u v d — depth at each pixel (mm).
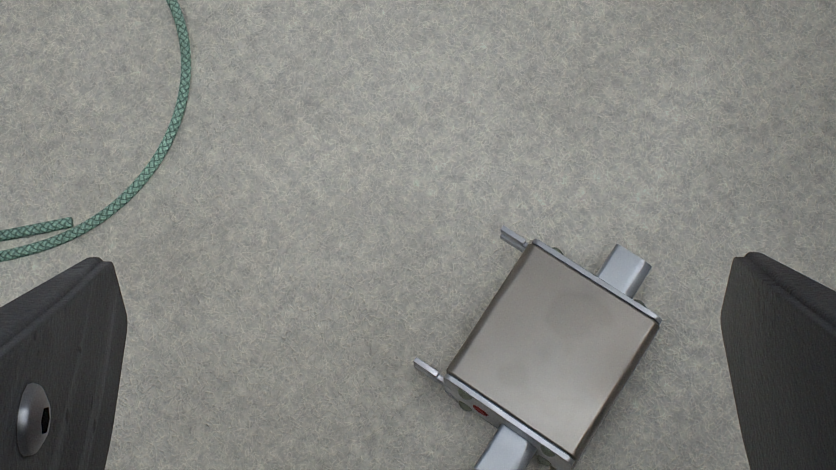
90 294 143
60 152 502
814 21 485
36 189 498
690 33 489
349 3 509
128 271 483
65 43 517
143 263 483
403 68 497
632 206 469
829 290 128
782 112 475
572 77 488
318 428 456
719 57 484
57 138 504
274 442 456
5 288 486
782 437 131
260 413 460
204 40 511
